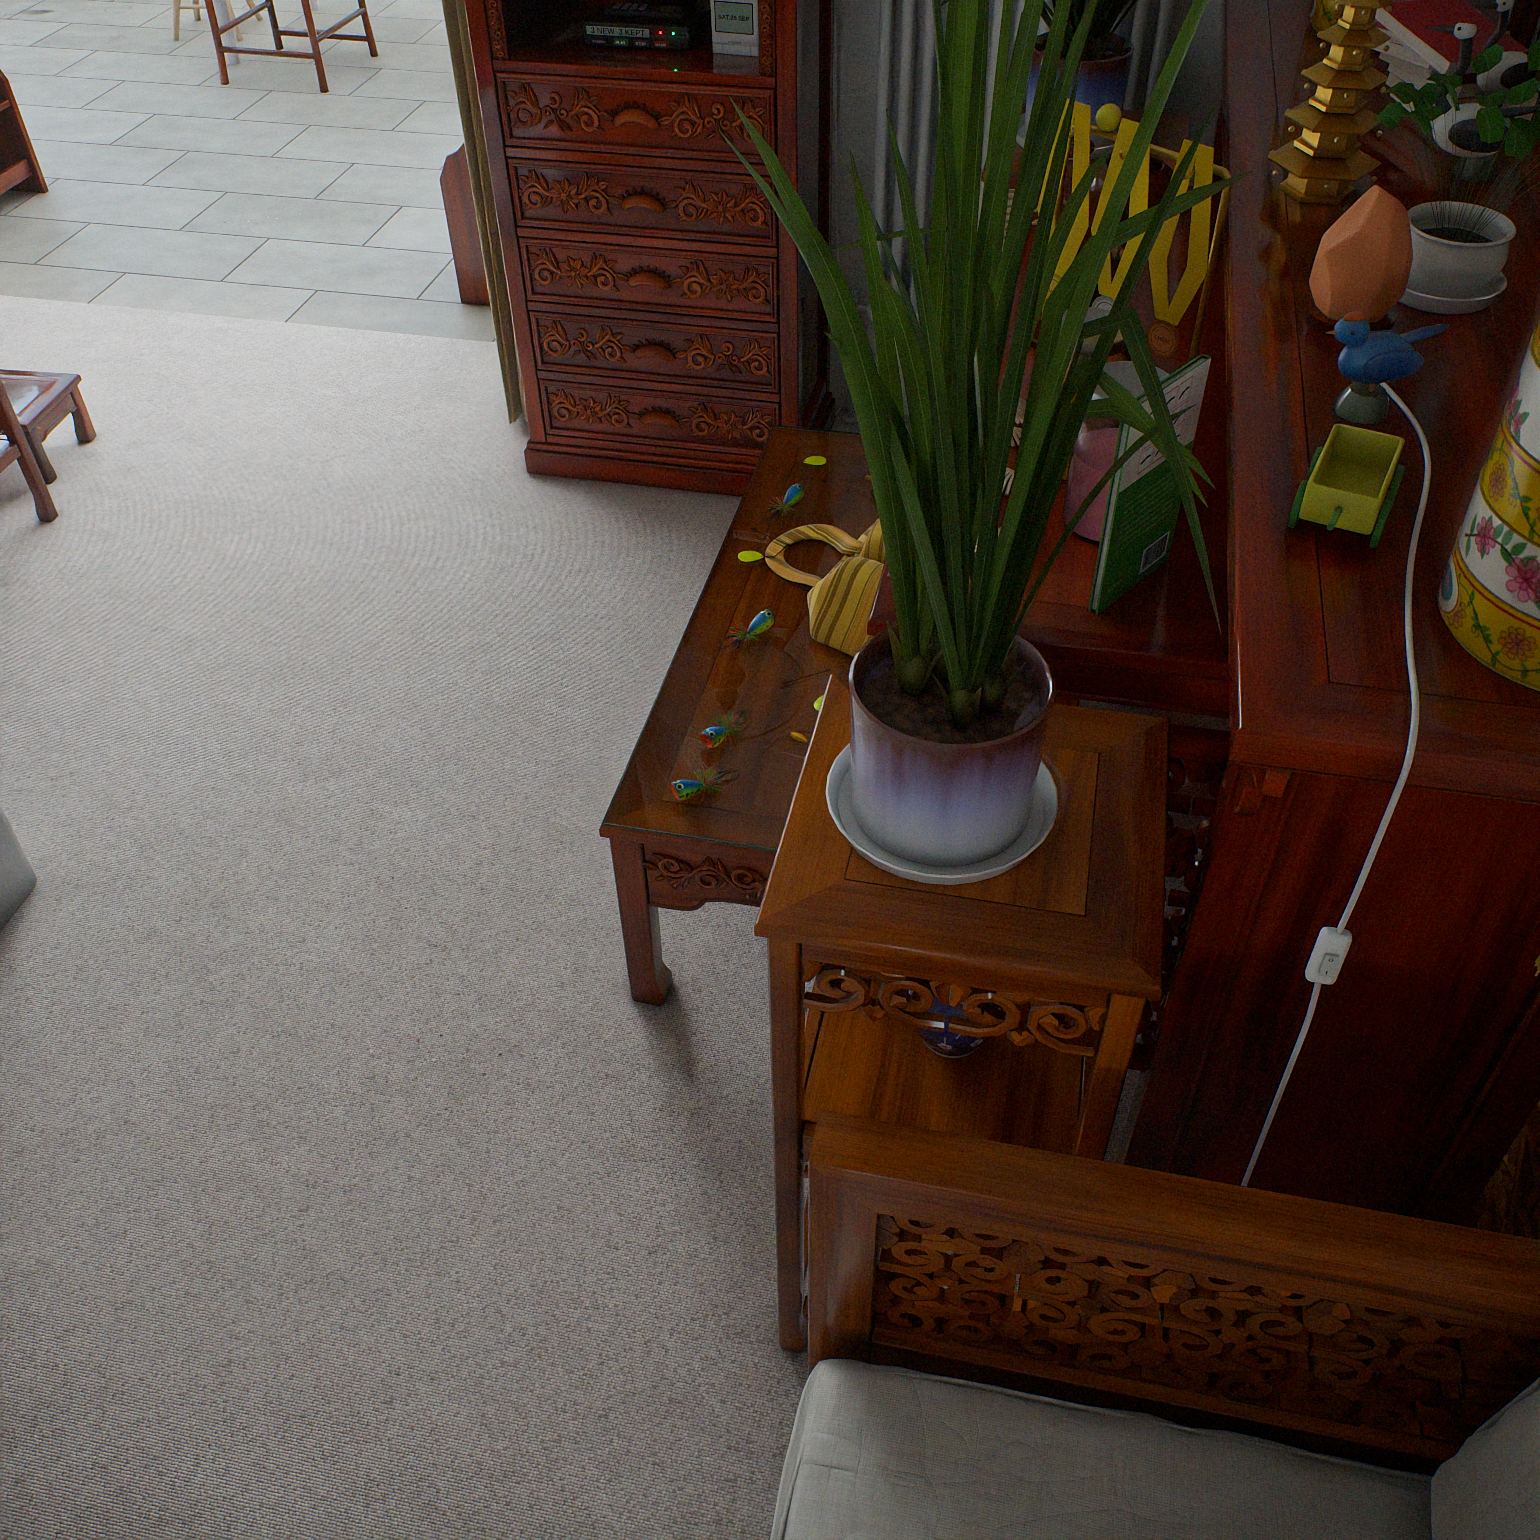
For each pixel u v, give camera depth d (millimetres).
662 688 2143
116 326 3881
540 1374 1791
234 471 3338
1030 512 1064
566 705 2719
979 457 1136
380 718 2698
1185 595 1517
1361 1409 1317
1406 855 1264
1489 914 1291
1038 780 1337
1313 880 1309
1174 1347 1312
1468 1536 1104
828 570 2358
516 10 2784
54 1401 1773
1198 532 914
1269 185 1768
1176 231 2187
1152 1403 1364
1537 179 1772
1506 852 1237
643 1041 2155
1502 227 1502
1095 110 2419
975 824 1225
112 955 2288
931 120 2972
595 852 2440
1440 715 1051
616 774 2579
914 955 1210
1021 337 966
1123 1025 1226
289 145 4835
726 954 2275
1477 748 1025
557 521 3172
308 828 2489
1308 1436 1341
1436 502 1255
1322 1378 1291
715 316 2958
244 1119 2064
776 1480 1696
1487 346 1461
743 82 2625
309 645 2861
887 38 2841
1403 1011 1402
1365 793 1226
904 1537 1231
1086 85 2388
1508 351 1453
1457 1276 1114
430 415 3515
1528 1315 1117
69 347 3796
